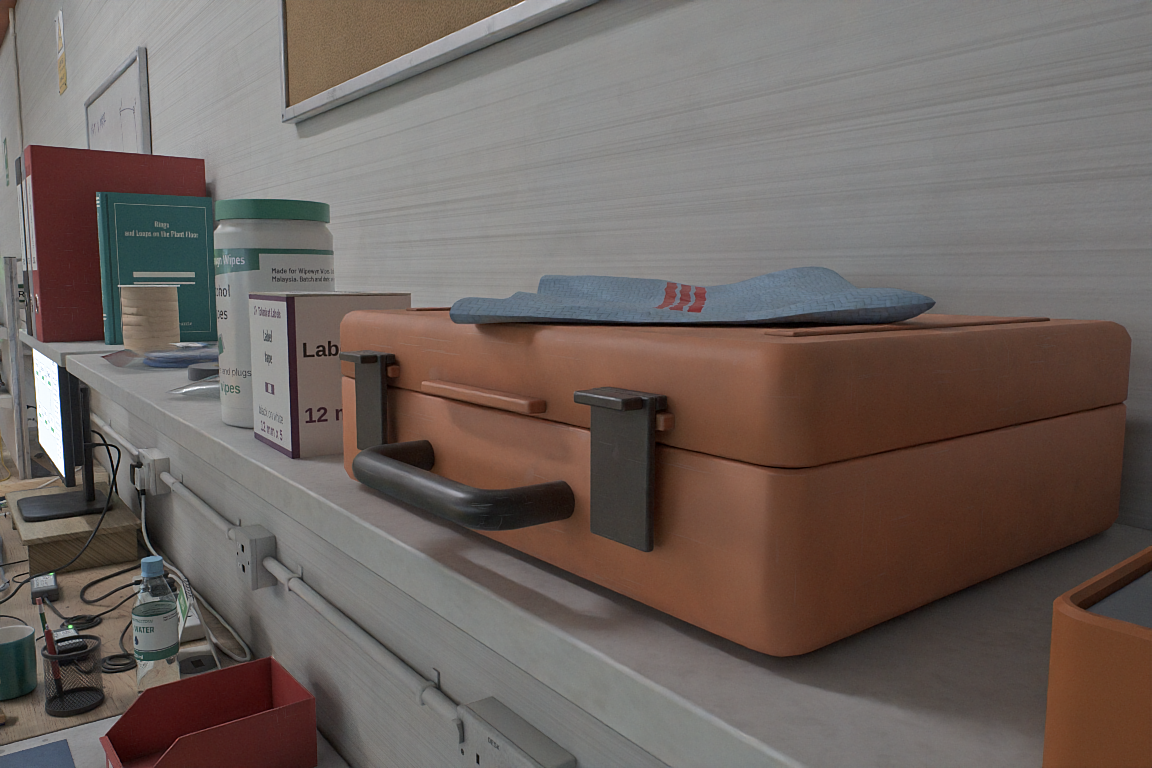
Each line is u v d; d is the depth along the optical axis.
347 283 1.130
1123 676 0.163
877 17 0.492
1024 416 0.316
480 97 0.838
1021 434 0.316
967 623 0.288
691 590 0.269
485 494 0.299
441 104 0.900
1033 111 0.427
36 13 3.499
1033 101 0.427
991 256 0.449
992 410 0.302
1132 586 0.189
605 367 0.294
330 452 0.556
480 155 0.845
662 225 0.645
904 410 0.268
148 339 1.182
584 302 0.428
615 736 0.734
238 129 1.459
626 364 0.286
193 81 1.666
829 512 0.249
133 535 2.098
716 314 0.329
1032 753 0.209
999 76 0.440
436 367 0.383
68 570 2.024
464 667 0.942
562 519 0.316
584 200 0.719
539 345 0.323
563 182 0.740
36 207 1.439
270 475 0.512
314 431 0.549
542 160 0.763
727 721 0.224
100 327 1.514
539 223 0.773
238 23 1.421
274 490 0.508
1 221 5.648
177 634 1.433
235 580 1.664
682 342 0.270
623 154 0.675
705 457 0.262
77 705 1.391
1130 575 0.196
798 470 0.243
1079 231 0.414
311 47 1.140
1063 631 0.172
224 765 1.145
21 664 1.418
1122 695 0.164
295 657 1.404
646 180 0.656
